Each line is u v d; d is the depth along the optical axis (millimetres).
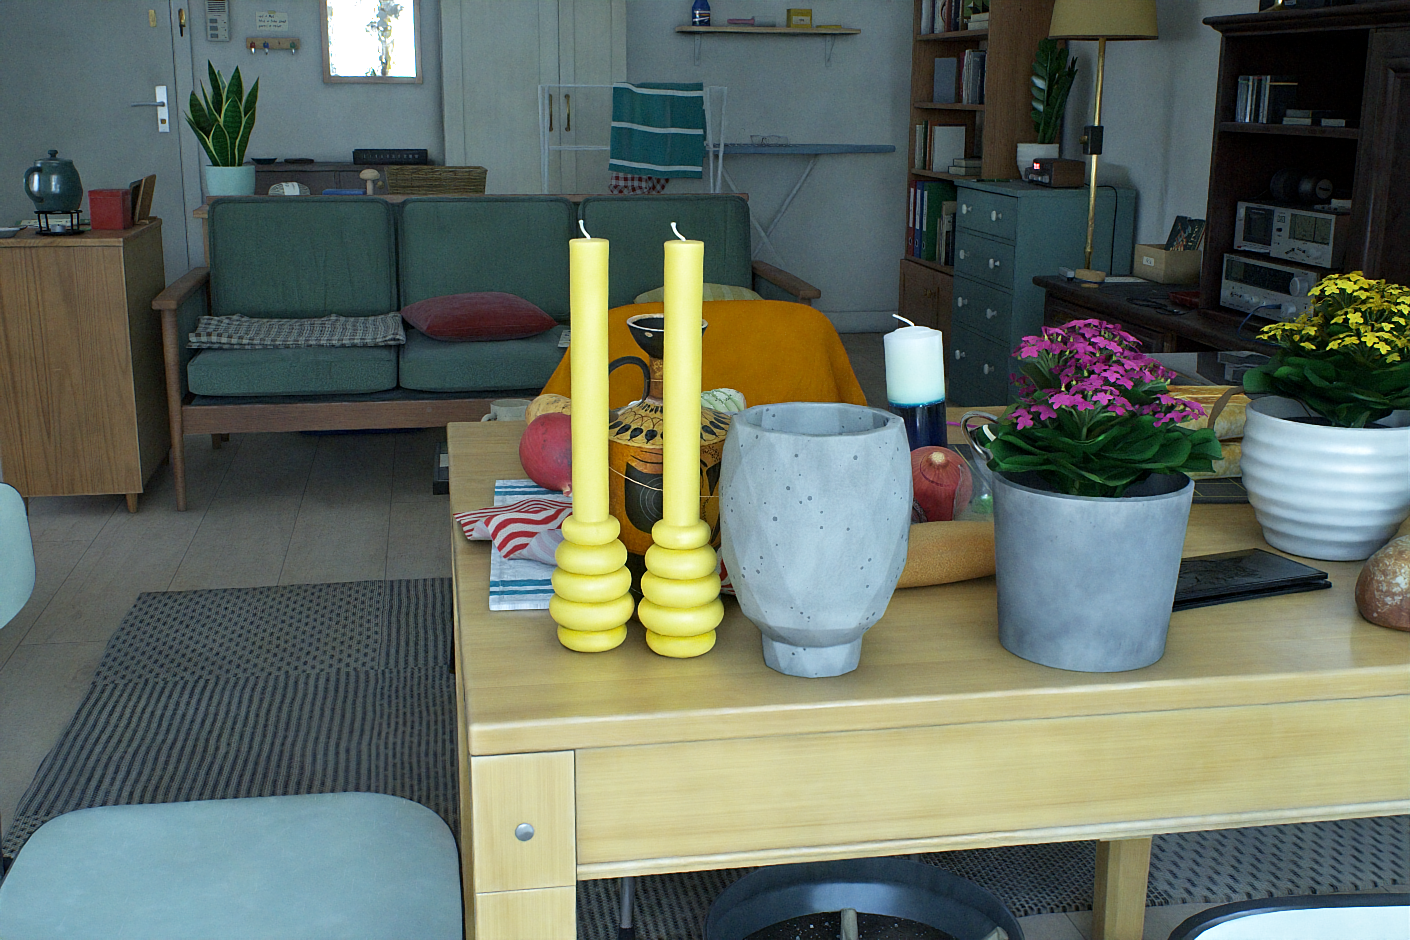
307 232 4674
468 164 6346
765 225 7203
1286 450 1281
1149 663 1065
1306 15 3302
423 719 2850
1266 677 1052
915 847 1042
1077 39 4962
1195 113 4752
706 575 1064
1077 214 5120
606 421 1056
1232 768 1071
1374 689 1069
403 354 4361
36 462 4125
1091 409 1001
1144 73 5078
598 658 1073
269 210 4656
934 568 1219
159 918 1289
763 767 1009
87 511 4233
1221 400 1340
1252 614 1173
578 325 1034
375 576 3694
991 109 5665
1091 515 1018
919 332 1533
